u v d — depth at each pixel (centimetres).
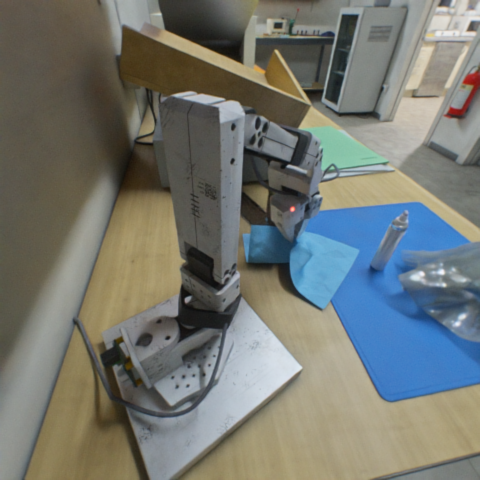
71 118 40.3
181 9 81.1
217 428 24.6
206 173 16.5
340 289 39.0
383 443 25.2
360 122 378.0
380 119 385.0
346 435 25.7
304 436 25.6
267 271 41.8
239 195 18.5
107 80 60.5
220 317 24.6
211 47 110.6
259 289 39.0
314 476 23.4
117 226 49.8
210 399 26.4
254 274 41.2
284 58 464.8
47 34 35.7
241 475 23.3
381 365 30.7
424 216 53.5
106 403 27.4
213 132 14.5
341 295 38.2
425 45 438.7
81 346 32.0
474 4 459.7
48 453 24.3
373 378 29.6
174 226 50.1
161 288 38.9
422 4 300.1
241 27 95.6
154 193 58.9
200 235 20.5
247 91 48.2
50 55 35.9
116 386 28.7
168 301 35.3
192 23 90.5
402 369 30.4
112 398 25.1
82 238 39.7
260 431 25.8
